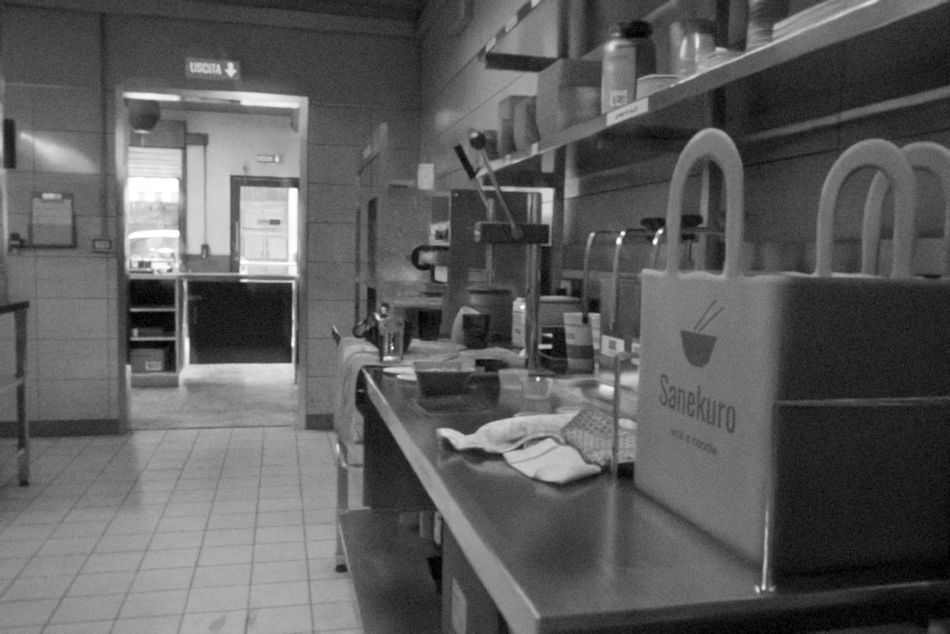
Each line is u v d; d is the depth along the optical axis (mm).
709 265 1632
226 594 2736
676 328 833
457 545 1803
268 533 3335
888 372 688
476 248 2569
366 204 4475
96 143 4877
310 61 5130
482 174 2400
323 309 5266
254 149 10626
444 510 921
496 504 856
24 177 4800
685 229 1340
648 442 896
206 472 4228
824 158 1365
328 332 5285
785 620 640
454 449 1093
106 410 5006
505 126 2231
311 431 5246
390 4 5145
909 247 764
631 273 2046
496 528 780
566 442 1121
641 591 640
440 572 2394
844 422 682
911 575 685
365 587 2284
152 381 6790
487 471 986
